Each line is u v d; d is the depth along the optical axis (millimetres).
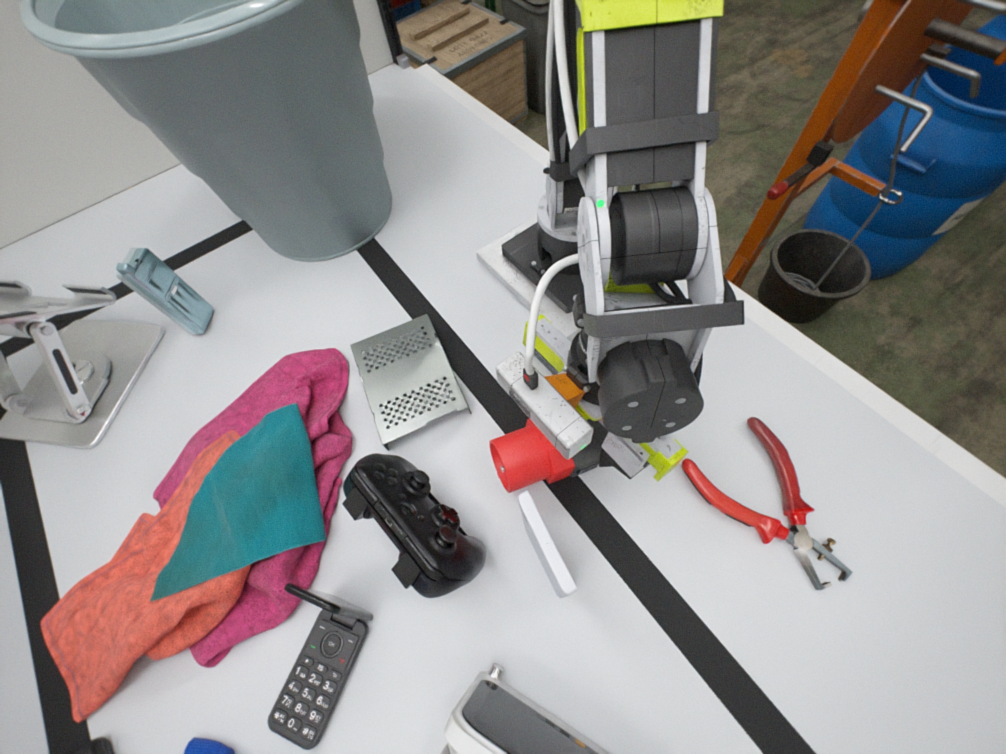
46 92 647
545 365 436
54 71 638
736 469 472
